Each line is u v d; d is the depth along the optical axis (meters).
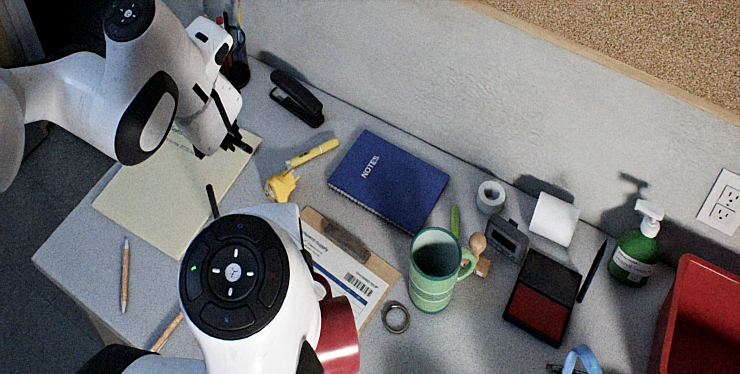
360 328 1.048
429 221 1.181
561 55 0.999
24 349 1.991
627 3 0.866
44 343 2.007
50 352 1.988
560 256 1.134
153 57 0.728
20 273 2.165
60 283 1.097
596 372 0.753
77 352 1.992
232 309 0.350
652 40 0.876
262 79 1.408
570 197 1.170
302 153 1.259
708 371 0.992
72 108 0.738
